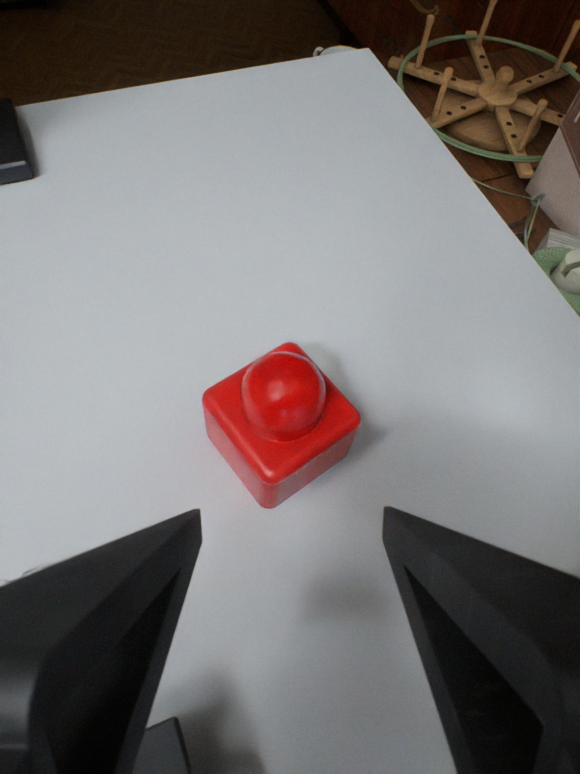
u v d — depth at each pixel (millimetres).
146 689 105
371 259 297
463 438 248
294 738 188
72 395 246
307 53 1863
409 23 1492
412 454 243
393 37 1577
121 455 234
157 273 282
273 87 364
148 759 161
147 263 285
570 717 64
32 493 223
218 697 193
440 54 1413
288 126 346
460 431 250
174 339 263
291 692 195
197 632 202
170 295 276
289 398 190
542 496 237
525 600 82
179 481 230
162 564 112
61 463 230
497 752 93
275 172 325
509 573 92
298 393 191
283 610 208
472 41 967
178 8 1943
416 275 293
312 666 200
